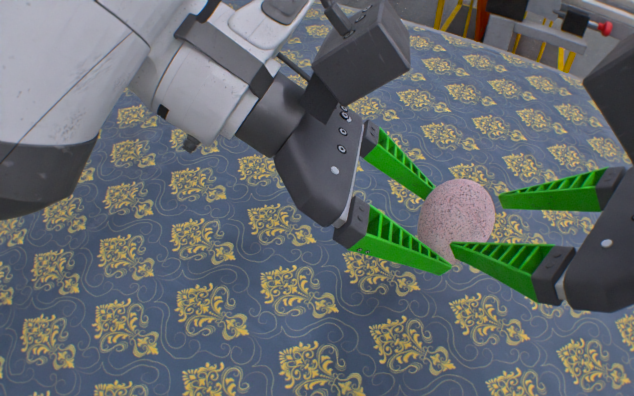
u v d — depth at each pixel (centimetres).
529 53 205.8
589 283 16.2
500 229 43.1
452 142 52.5
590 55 240.5
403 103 58.0
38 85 13.4
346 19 21.9
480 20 198.6
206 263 40.5
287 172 25.4
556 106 58.8
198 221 44.0
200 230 43.2
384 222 27.3
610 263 16.0
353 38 20.3
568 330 34.9
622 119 13.8
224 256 41.1
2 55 12.2
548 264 19.0
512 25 81.7
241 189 47.1
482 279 39.0
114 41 15.0
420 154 50.9
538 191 26.9
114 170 49.3
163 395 31.5
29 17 12.3
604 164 50.2
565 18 77.5
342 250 41.6
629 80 12.8
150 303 37.3
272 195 46.4
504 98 59.6
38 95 13.6
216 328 35.9
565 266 18.7
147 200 45.9
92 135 17.6
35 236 42.3
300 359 34.1
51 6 12.5
